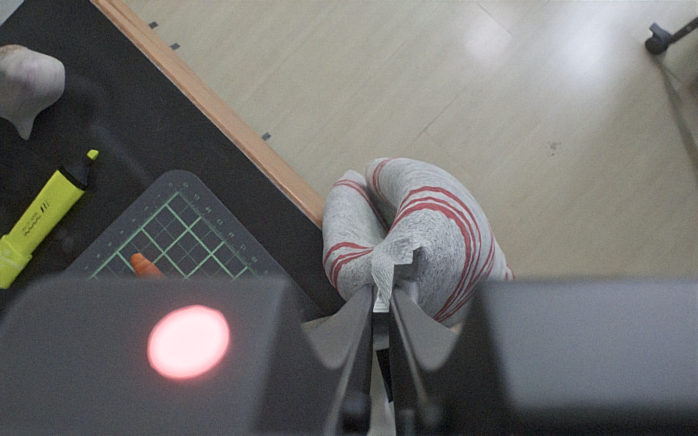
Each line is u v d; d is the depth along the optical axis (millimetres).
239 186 398
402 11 1365
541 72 1330
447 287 202
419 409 52
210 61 1396
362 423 68
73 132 410
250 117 1381
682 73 1304
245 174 398
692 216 1285
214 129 401
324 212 373
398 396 112
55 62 377
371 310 129
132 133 406
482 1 1350
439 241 166
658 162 1297
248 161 398
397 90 1355
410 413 66
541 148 1321
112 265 399
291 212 394
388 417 357
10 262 392
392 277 132
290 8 1387
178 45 1372
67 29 414
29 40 416
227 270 392
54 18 416
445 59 1350
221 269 393
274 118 1376
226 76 1391
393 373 127
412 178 249
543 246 1308
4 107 373
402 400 100
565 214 1308
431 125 1344
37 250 407
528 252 1310
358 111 1360
